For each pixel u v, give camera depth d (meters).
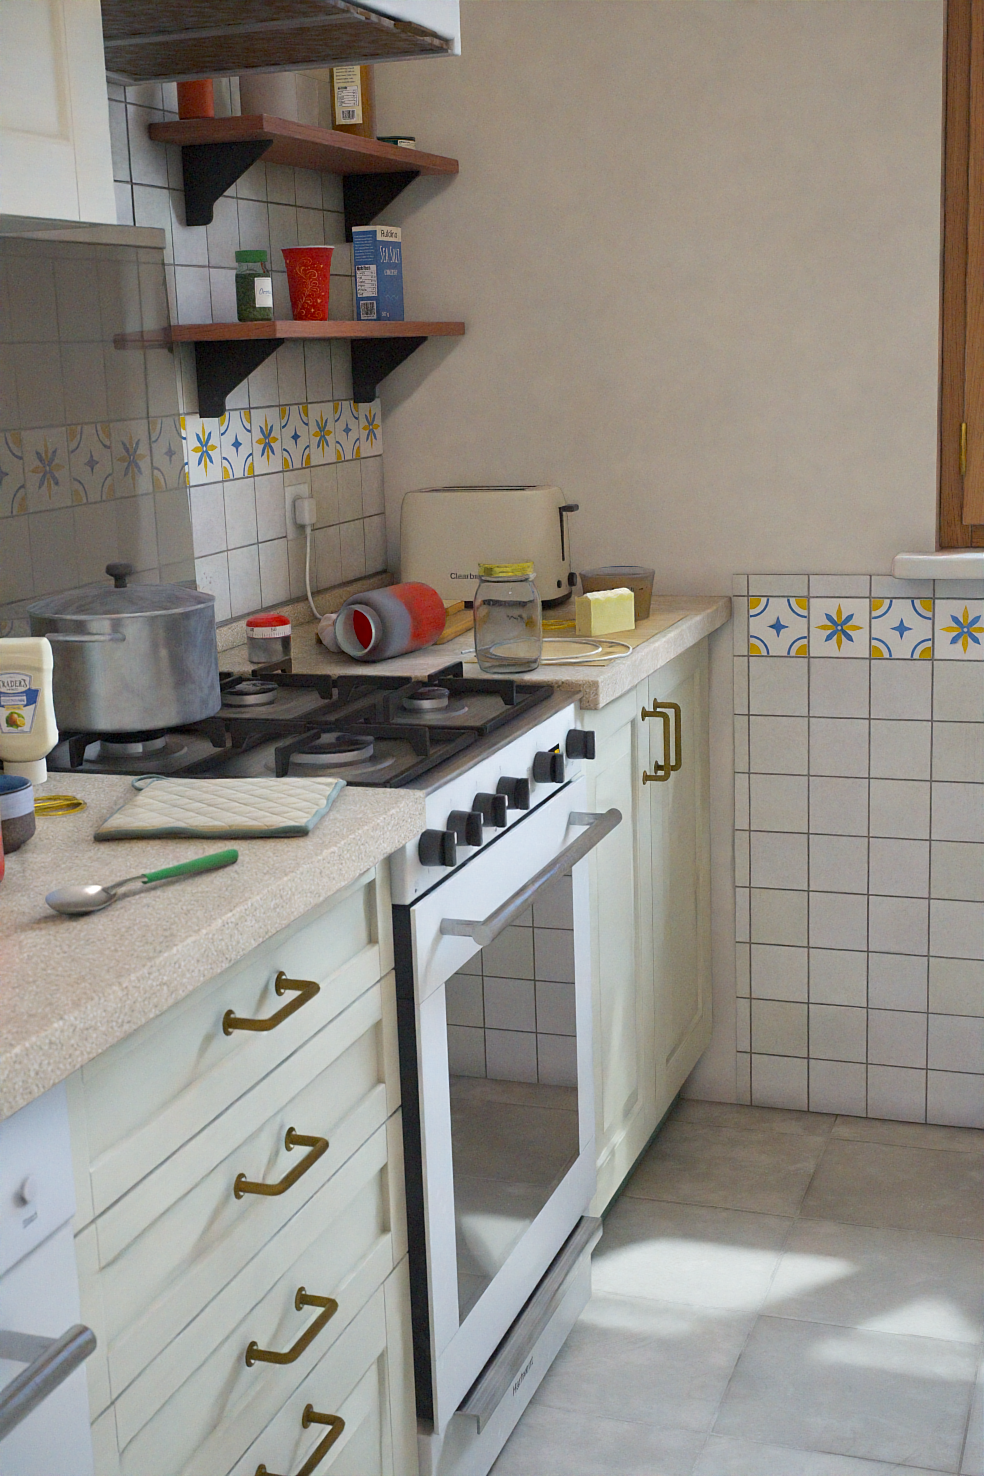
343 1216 1.750
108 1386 1.338
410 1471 1.920
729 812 3.144
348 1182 1.739
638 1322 2.535
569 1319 2.413
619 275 3.015
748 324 2.963
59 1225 1.239
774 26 2.855
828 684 3.034
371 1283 1.802
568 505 2.973
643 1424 2.295
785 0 2.842
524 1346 2.121
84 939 1.354
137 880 1.459
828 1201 2.870
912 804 3.029
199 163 2.508
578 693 2.325
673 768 2.770
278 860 1.548
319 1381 1.693
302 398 2.904
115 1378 1.347
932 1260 2.676
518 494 2.933
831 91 2.847
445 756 1.971
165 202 2.481
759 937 3.165
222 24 1.983
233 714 2.265
